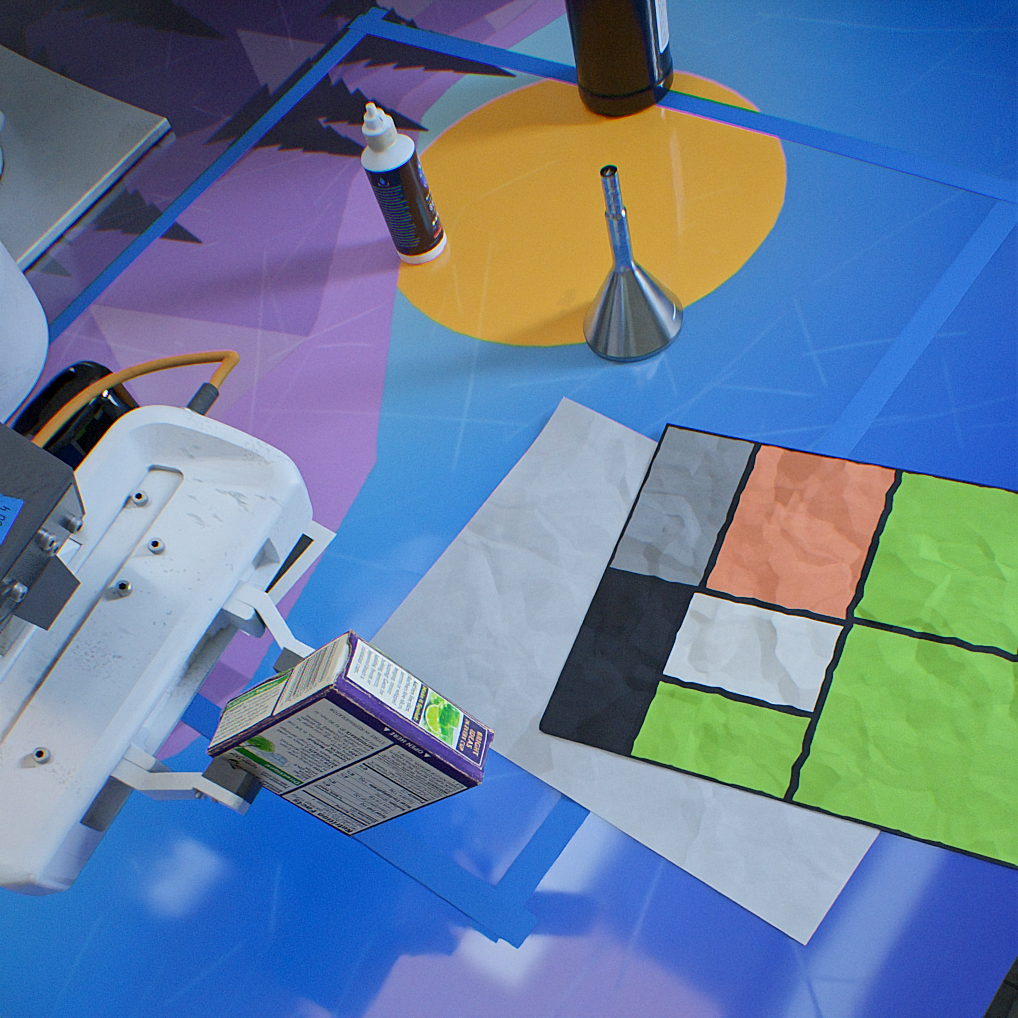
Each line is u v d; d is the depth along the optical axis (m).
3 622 0.333
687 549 0.544
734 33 0.713
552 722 0.518
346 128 0.750
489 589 0.559
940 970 0.438
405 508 0.592
